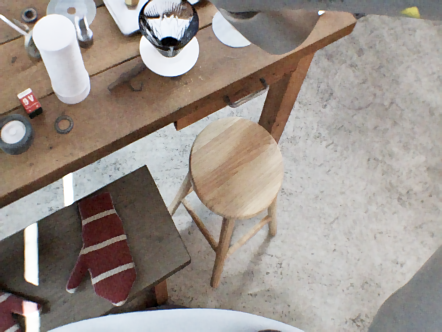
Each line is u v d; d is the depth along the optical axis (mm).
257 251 1489
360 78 1841
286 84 1100
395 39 1954
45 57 676
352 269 1504
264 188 1102
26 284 934
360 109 1777
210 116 1679
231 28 891
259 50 877
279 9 287
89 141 753
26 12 839
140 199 1041
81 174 1523
